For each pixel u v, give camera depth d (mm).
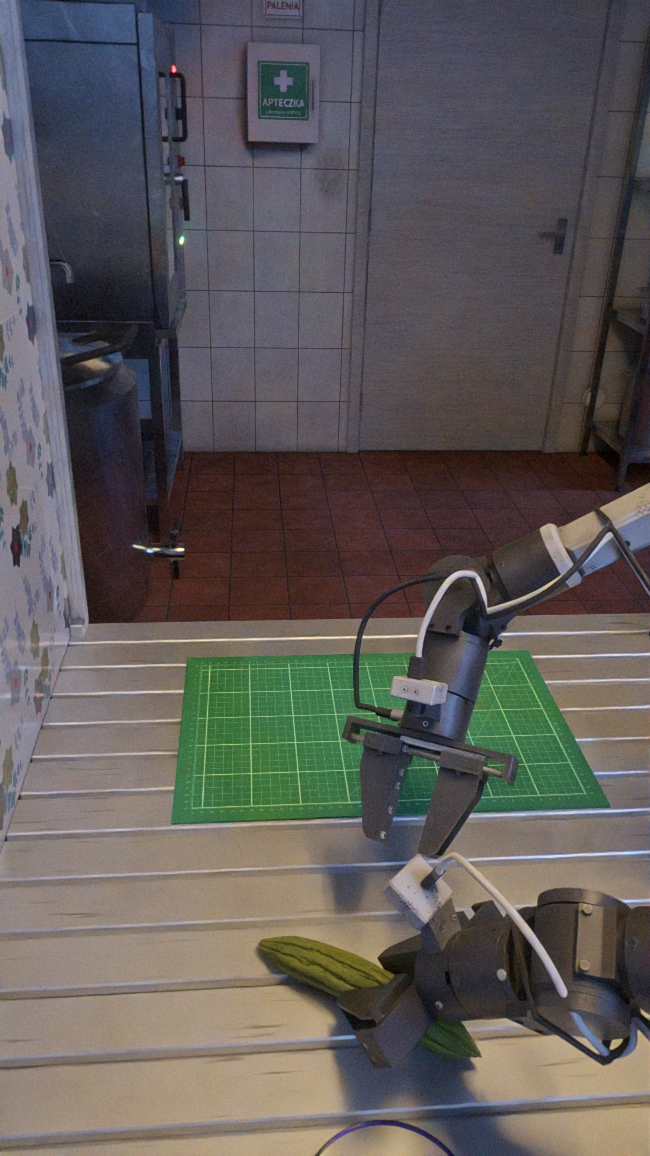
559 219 3880
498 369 4179
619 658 1182
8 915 772
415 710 700
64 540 1134
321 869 835
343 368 4116
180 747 978
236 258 3853
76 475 1932
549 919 531
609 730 1032
